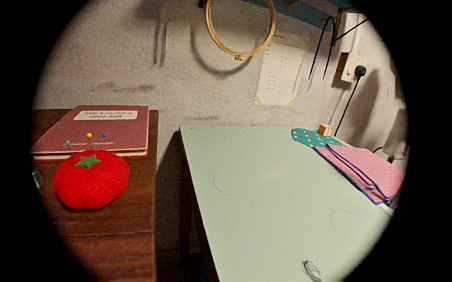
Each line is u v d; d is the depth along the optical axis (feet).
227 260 0.485
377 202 0.782
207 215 0.634
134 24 1.055
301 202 0.761
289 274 0.457
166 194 1.803
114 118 0.919
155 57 1.194
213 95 1.461
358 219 0.682
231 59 1.367
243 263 0.481
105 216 0.419
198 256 2.107
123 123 0.874
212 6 1.145
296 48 1.483
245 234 0.578
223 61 1.355
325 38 1.523
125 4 0.978
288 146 1.328
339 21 1.464
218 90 1.454
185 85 1.353
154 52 1.177
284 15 1.317
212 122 1.577
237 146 1.204
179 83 1.332
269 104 1.672
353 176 0.984
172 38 1.170
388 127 2.704
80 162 0.418
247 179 0.872
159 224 1.986
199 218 0.649
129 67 1.170
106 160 0.459
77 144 0.626
